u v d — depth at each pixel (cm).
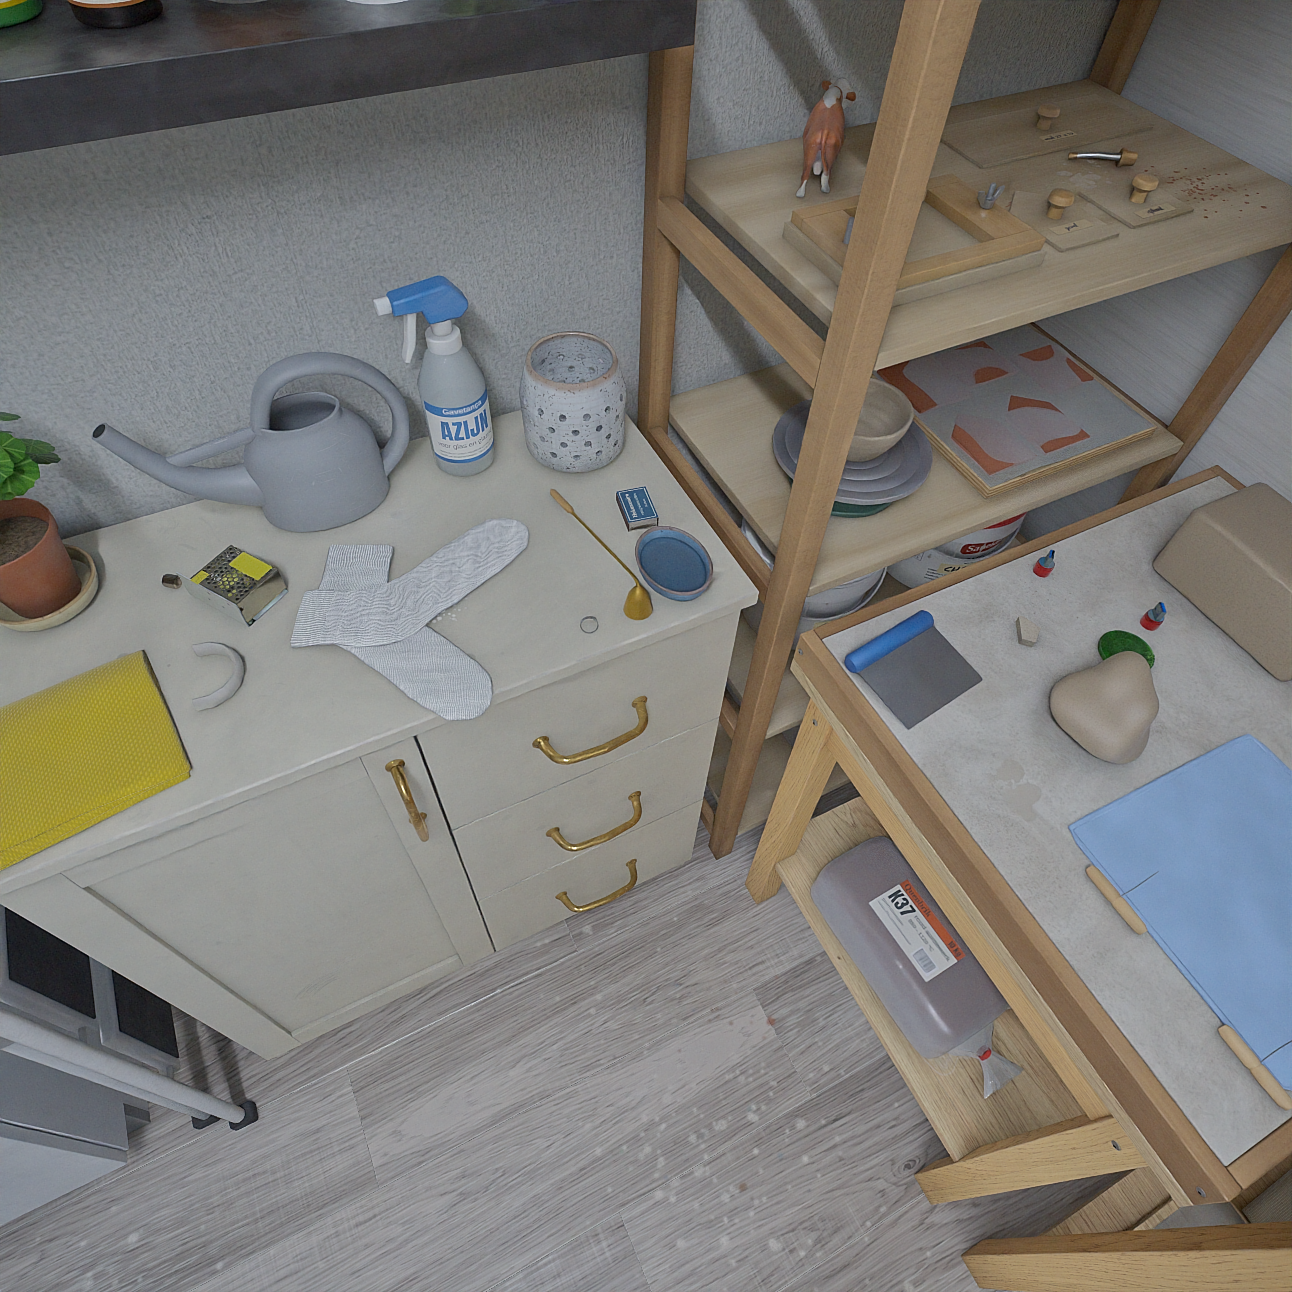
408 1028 143.8
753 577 104.4
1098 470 113.8
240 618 86.8
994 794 86.7
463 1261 125.1
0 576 79.7
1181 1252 78.0
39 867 72.1
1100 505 140.7
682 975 150.4
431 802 96.6
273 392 84.4
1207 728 92.3
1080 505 144.4
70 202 73.2
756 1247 127.2
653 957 152.1
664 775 121.3
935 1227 129.4
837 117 86.9
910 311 78.1
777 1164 133.7
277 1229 126.7
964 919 93.8
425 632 86.9
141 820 74.8
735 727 129.7
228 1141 133.2
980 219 83.3
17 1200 114.0
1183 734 91.7
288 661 85.3
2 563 81.0
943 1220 130.0
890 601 101.7
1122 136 101.8
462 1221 128.0
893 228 63.9
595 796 115.9
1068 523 148.1
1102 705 86.4
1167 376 122.4
